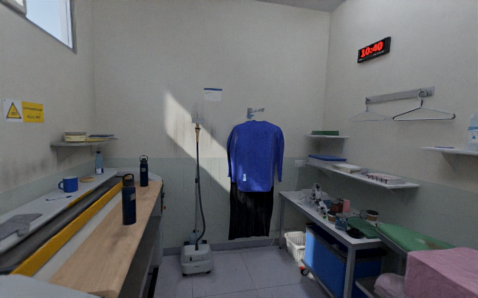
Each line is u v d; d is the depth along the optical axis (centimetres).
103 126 214.9
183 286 198.7
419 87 155.0
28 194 120.9
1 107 103.1
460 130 131.8
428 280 98.8
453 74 135.3
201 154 238.8
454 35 134.9
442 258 103.1
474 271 94.3
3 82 104.2
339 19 235.8
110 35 206.4
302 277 214.8
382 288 127.4
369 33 197.3
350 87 219.9
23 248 96.8
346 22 225.6
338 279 170.1
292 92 251.9
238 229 235.1
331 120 248.4
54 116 144.7
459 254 107.2
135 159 225.1
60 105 151.7
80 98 180.5
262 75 242.0
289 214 271.4
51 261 84.7
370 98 194.7
